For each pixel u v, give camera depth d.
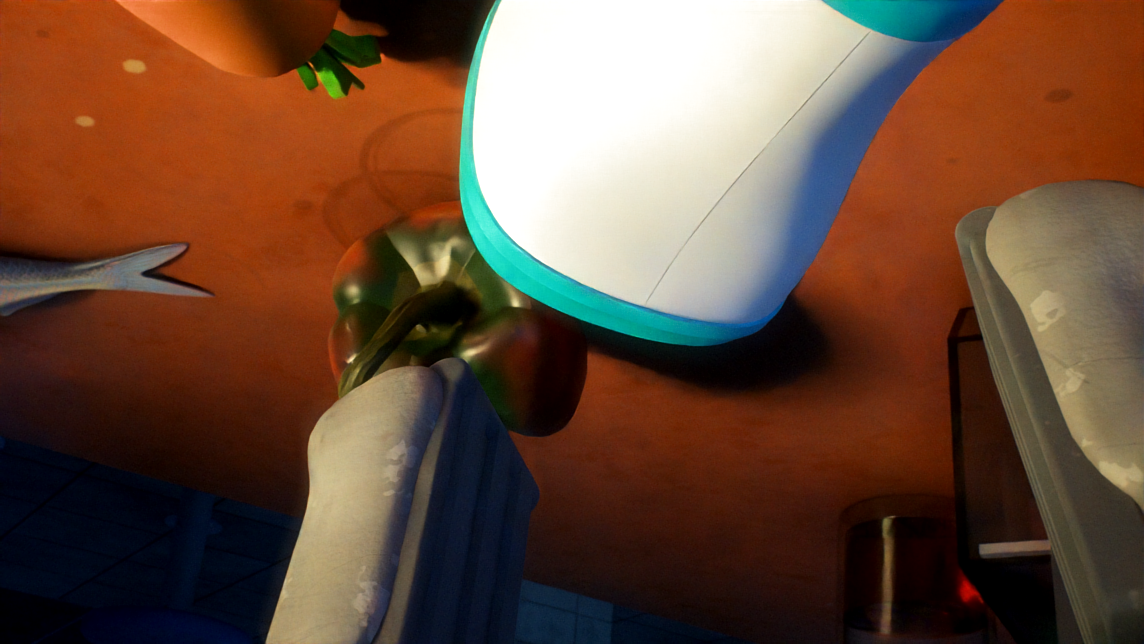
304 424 0.614
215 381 0.579
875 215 0.420
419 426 0.100
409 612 0.087
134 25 0.367
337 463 0.100
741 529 0.692
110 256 0.486
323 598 0.089
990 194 0.405
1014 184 0.399
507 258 0.165
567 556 0.757
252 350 0.547
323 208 0.444
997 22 0.337
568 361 0.414
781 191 0.156
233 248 0.473
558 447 0.613
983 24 0.338
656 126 0.151
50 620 4.337
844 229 0.429
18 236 0.478
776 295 0.172
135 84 0.391
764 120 0.146
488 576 0.098
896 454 0.588
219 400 0.597
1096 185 0.092
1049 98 0.362
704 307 0.169
